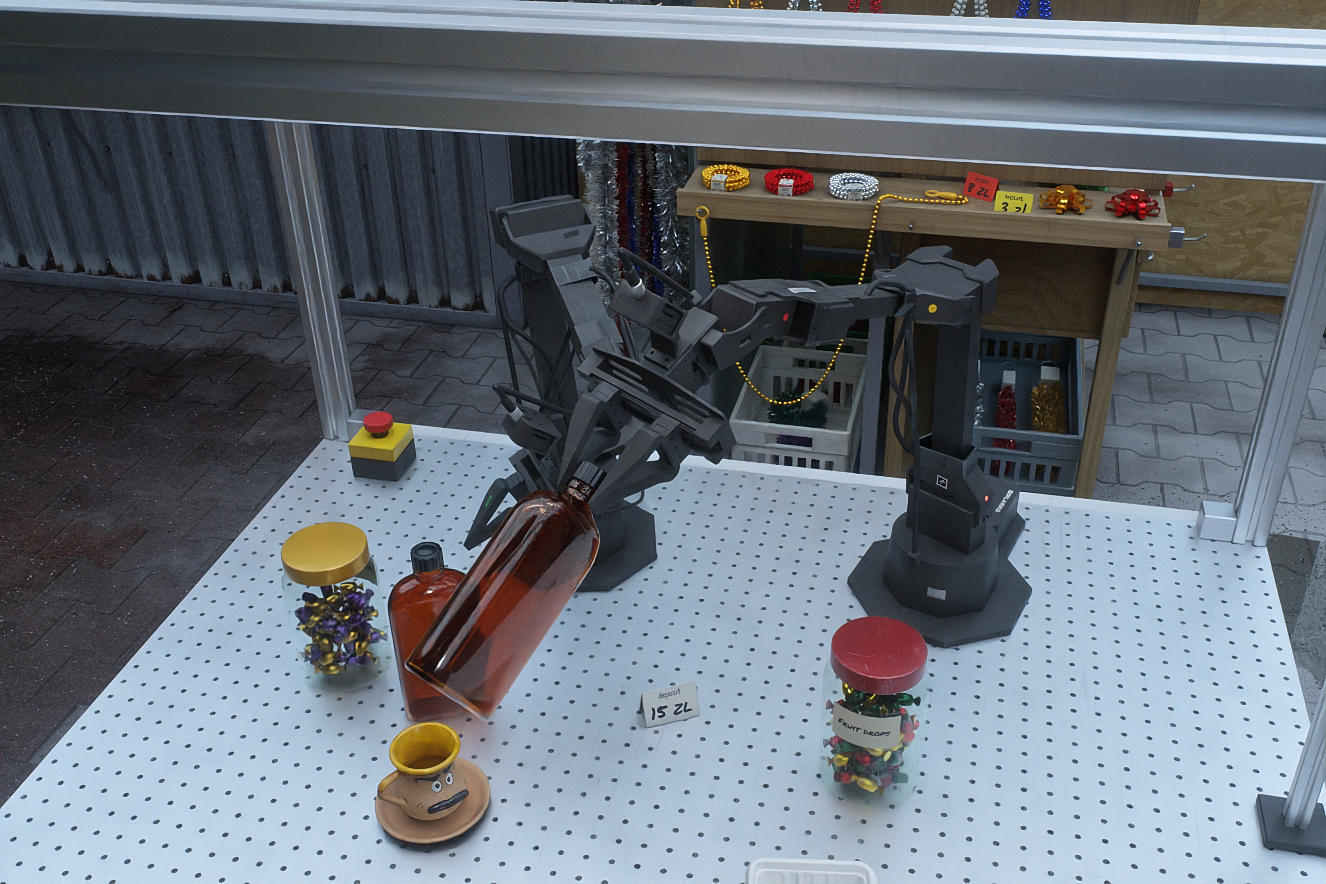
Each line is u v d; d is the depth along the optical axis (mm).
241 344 3882
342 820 1305
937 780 1333
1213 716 1402
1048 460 2686
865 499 1764
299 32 486
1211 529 1661
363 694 1460
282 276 4039
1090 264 2435
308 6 506
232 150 3856
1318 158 424
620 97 475
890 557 1563
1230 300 3844
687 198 2305
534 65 471
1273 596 1571
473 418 3484
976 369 1416
